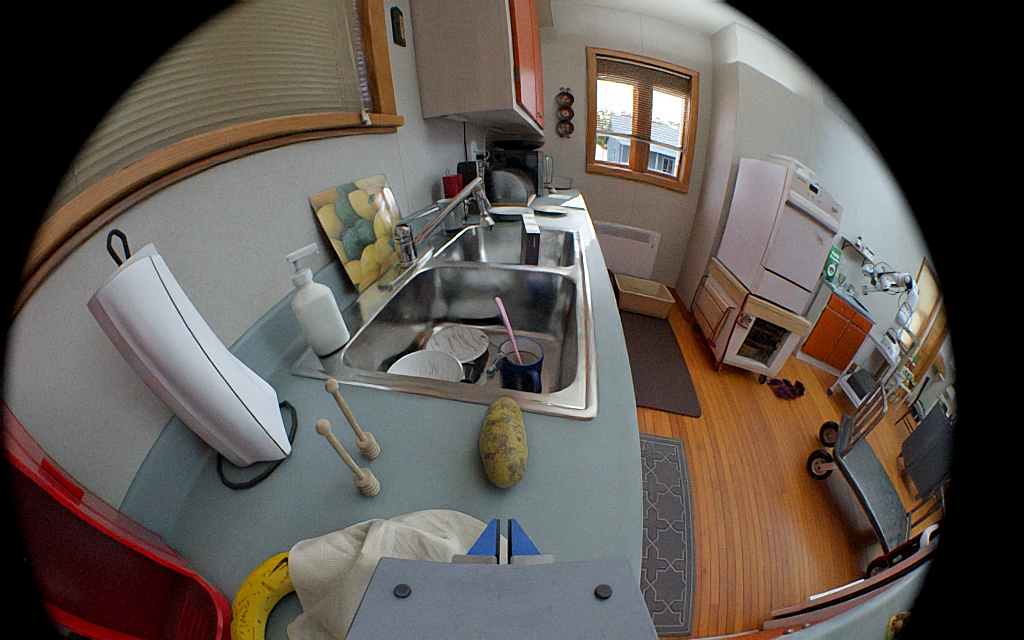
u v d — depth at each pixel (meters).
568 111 1.236
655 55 0.597
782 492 0.908
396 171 0.615
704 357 1.595
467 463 0.284
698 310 1.595
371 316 0.484
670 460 1.138
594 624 0.070
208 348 0.189
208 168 0.178
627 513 0.234
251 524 0.241
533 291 0.605
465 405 0.333
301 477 0.281
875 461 0.539
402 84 0.447
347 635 0.068
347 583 0.164
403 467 0.285
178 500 0.245
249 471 0.287
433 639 0.070
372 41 0.246
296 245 0.411
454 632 0.072
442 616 0.078
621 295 1.858
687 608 0.716
